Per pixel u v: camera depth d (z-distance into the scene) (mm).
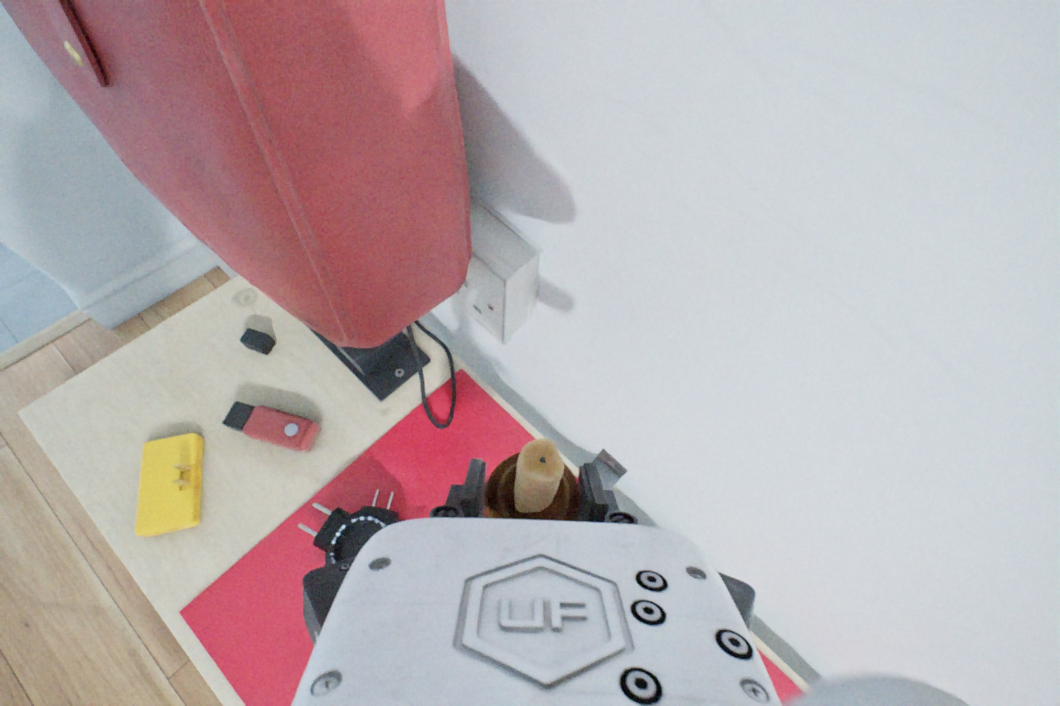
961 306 150
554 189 254
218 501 430
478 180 301
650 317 268
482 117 257
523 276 305
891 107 130
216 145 156
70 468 431
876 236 155
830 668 417
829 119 142
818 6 127
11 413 1275
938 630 270
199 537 417
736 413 270
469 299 345
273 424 442
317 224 177
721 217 192
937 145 128
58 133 1038
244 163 157
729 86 156
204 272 1506
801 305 192
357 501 439
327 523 408
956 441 183
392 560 129
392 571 125
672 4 152
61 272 1221
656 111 181
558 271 305
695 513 403
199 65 135
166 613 391
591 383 380
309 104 145
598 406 399
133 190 1220
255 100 138
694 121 173
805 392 222
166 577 401
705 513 389
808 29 132
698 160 182
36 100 979
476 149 281
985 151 122
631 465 434
